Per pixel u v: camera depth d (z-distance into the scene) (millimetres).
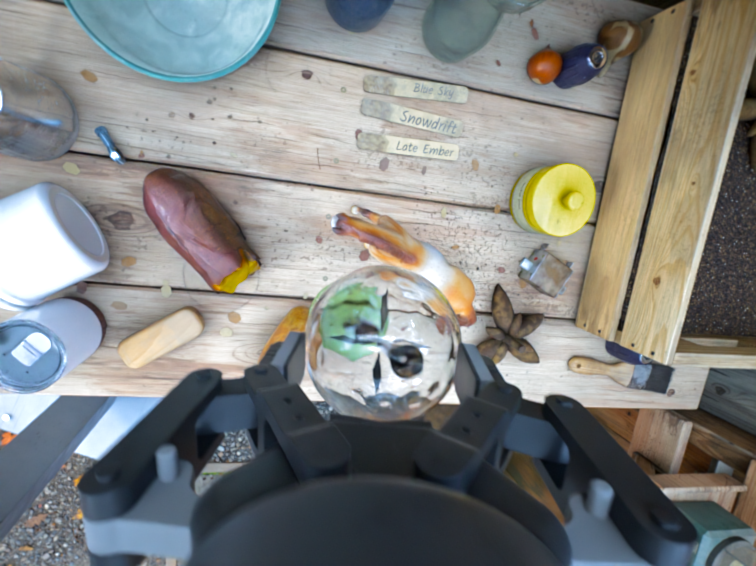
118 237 456
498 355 547
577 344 609
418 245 404
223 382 145
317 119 470
